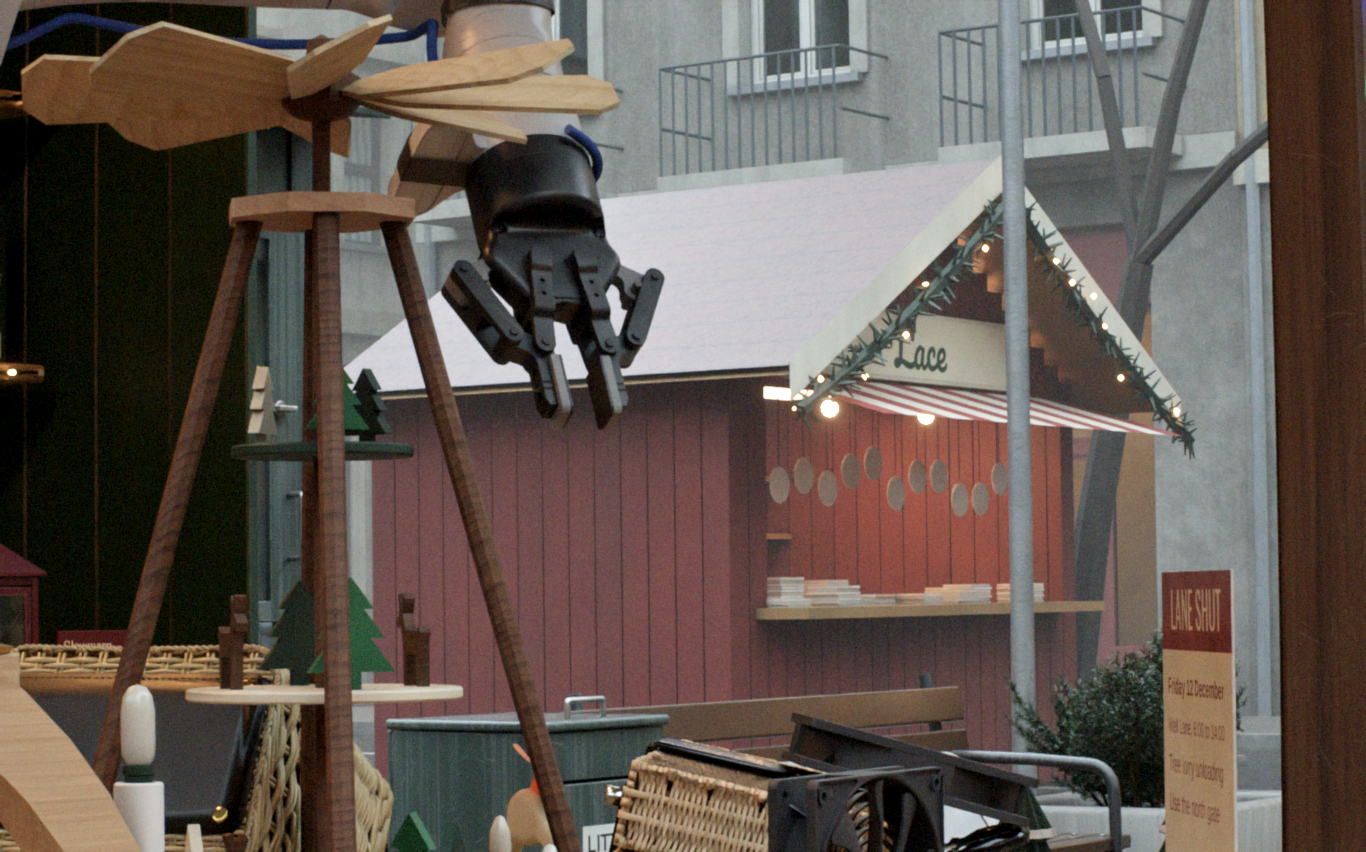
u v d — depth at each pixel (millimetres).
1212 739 2254
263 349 5967
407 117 1353
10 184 3761
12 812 1008
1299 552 1737
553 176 1773
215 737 1411
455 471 1325
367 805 1532
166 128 1392
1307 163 1744
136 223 3632
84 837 1017
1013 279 9882
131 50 1229
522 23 1836
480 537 1324
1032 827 2241
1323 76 1740
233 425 3526
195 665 1437
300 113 1320
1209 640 2263
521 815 1871
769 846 1376
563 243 1782
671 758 1567
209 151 3567
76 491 3671
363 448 1288
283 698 1257
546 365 1732
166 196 3605
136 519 3612
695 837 1495
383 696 1264
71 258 3693
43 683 1456
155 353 3605
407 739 6197
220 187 3554
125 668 1296
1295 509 1740
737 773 1575
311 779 1401
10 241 3756
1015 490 9842
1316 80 1742
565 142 1793
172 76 1261
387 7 1885
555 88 1350
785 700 7431
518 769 6032
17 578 3322
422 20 1893
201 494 3551
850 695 7672
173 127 1390
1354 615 1716
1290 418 1744
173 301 3590
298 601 1351
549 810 1323
